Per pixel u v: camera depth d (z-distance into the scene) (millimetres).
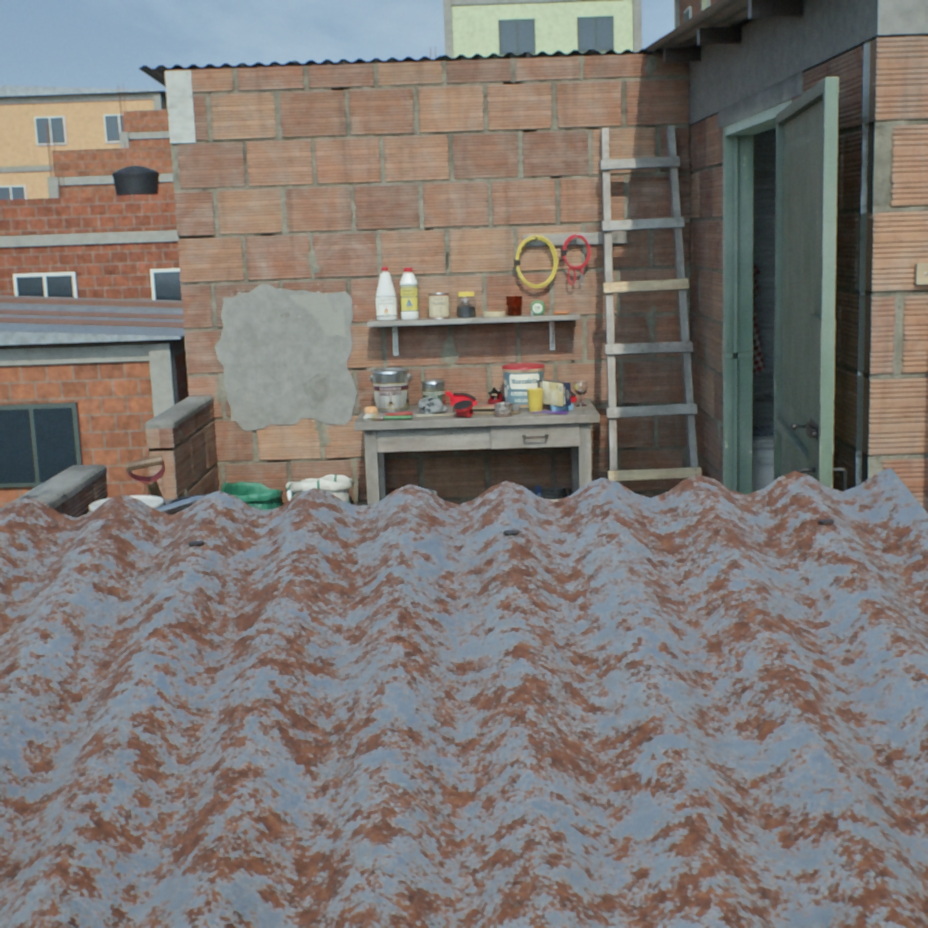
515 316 6049
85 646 822
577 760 694
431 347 6212
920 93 3301
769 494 1000
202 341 6204
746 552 893
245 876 604
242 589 896
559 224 6120
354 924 571
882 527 946
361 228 6113
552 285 6167
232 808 645
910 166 3335
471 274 6158
